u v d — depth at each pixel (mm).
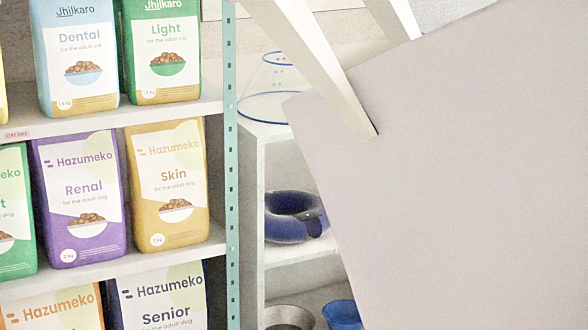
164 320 2051
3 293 1806
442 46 322
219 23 2203
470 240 341
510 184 325
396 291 368
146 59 1803
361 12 2388
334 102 339
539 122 313
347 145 355
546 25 302
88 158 1860
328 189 371
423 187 342
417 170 341
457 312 359
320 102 356
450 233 344
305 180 2476
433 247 350
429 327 368
